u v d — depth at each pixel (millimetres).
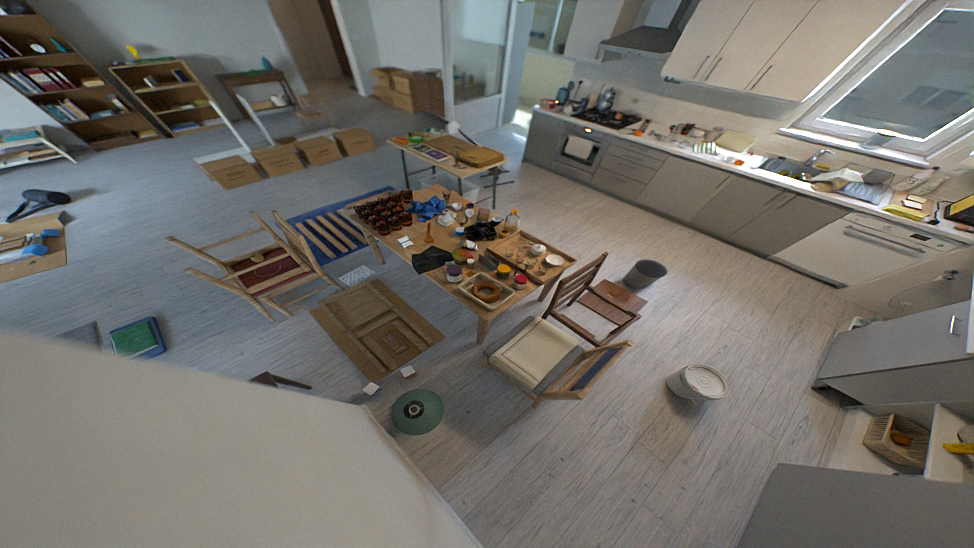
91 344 2089
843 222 2276
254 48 4419
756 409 1902
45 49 3258
